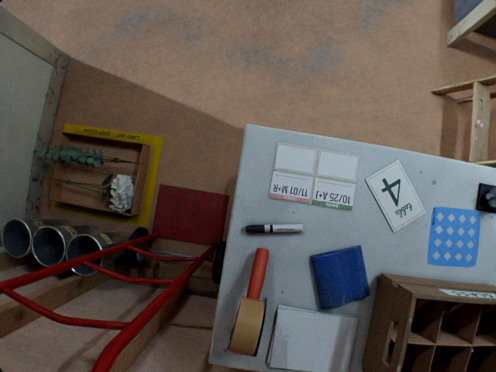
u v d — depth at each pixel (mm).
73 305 989
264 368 648
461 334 586
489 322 612
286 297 655
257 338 495
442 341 559
